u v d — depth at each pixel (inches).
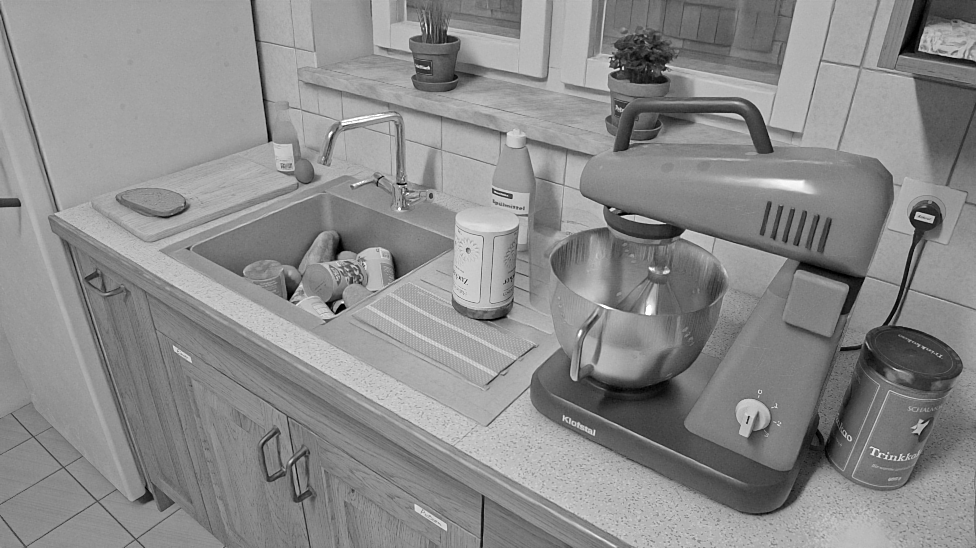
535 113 51.91
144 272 45.89
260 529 55.26
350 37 65.17
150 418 61.00
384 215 54.84
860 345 40.21
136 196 53.32
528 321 41.97
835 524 28.88
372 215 55.70
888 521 29.06
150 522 70.63
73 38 51.22
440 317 42.09
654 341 29.44
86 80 53.09
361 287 49.57
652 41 44.57
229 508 57.79
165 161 61.15
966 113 34.23
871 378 28.92
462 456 32.04
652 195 27.87
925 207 36.04
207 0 59.31
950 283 37.93
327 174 61.87
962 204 35.89
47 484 74.35
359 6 64.79
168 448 61.36
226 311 42.09
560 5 54.08
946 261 37.62
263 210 54.64
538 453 32.36
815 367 26.37
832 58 37.10
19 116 49.86
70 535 68.61
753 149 27.09
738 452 30.15
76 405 67.63
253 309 42.37
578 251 35.59
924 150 36.12
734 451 30.26
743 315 43.28
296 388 41.26
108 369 63.62
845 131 38.21
